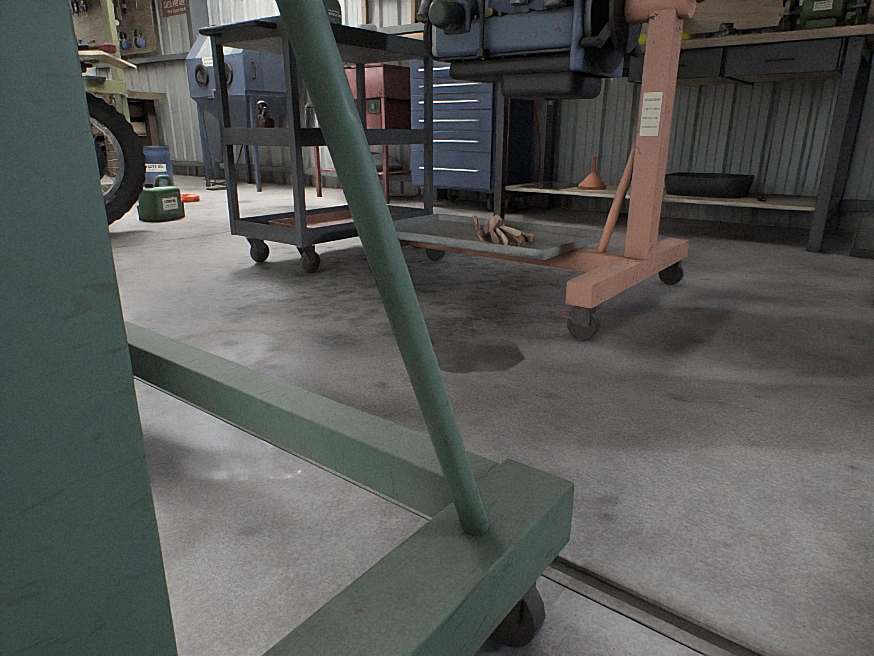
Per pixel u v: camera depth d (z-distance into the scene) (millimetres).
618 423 1083
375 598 449
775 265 2373
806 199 2946
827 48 2429
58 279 242
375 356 1398
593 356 1405
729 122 3385
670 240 2019
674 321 1667
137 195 3075
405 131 2403
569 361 1374
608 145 3824
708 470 935
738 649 622
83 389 258
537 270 2272
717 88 3377
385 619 430
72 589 271
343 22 4900
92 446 265
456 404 1155
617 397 1189
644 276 1725
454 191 4425
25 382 239
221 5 5791
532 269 2288
